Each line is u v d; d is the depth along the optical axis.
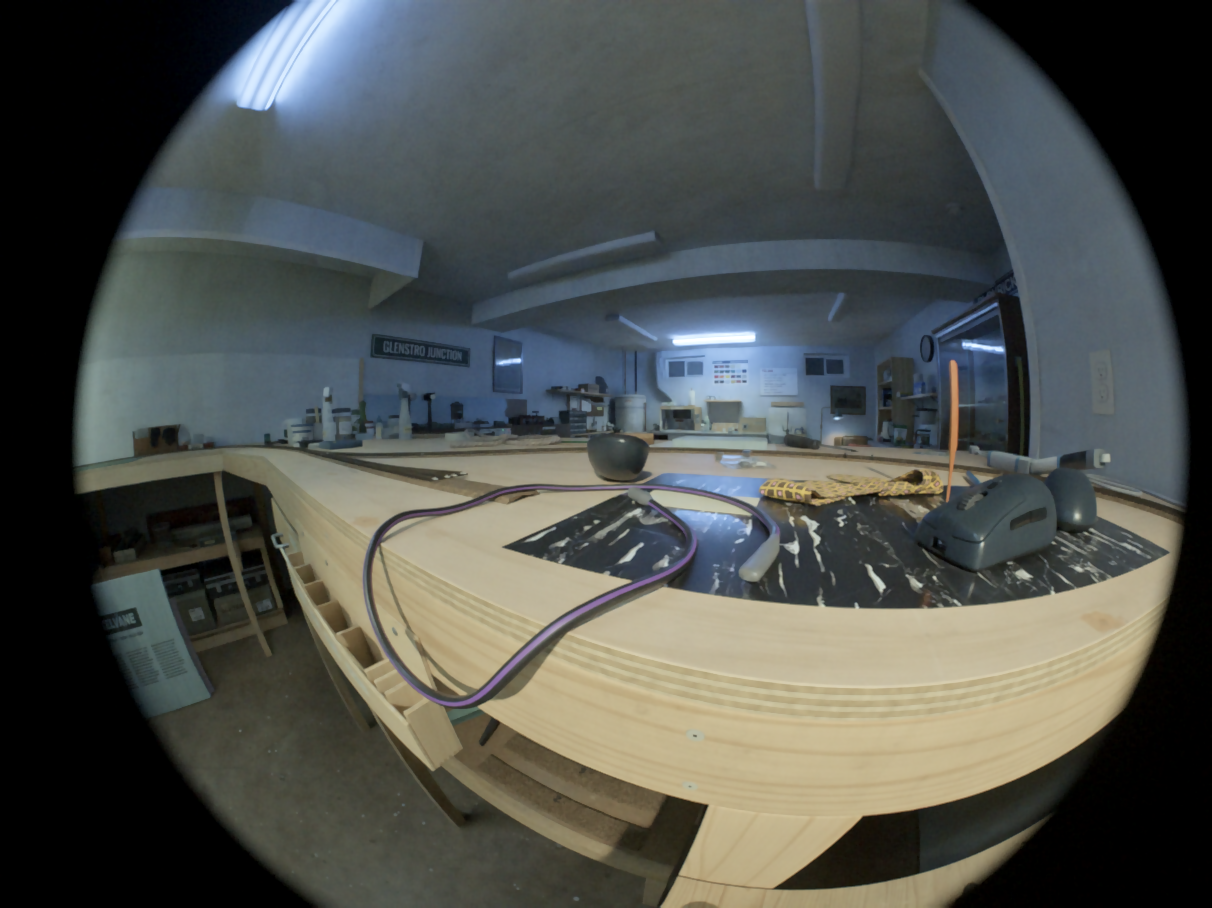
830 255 1.648
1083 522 0.076
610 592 0.113
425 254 1.790
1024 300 0.354
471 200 1.319
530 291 2.610
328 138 0.543
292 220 0.819
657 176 1.261
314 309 1.538
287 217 0.785
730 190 1.328
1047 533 0.084
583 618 0.104
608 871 0.373
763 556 0.142
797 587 0.125
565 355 4.465
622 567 0.155
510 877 0.307
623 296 2.445
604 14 0.381
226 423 1.016
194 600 0.523
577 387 4.780
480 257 1.991
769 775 0.075
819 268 1.693
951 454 0.213
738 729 0.079
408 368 2.378
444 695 0.105
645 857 0.216
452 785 0.591
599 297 2.458
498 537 0.192
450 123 0.755
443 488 0.314
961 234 1.069
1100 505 0.095
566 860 0.401
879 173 0.914
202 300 0.694
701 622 0.108
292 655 0.872
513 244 1.874
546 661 0.109
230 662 0.557
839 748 0.065
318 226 0.972
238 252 0.833
